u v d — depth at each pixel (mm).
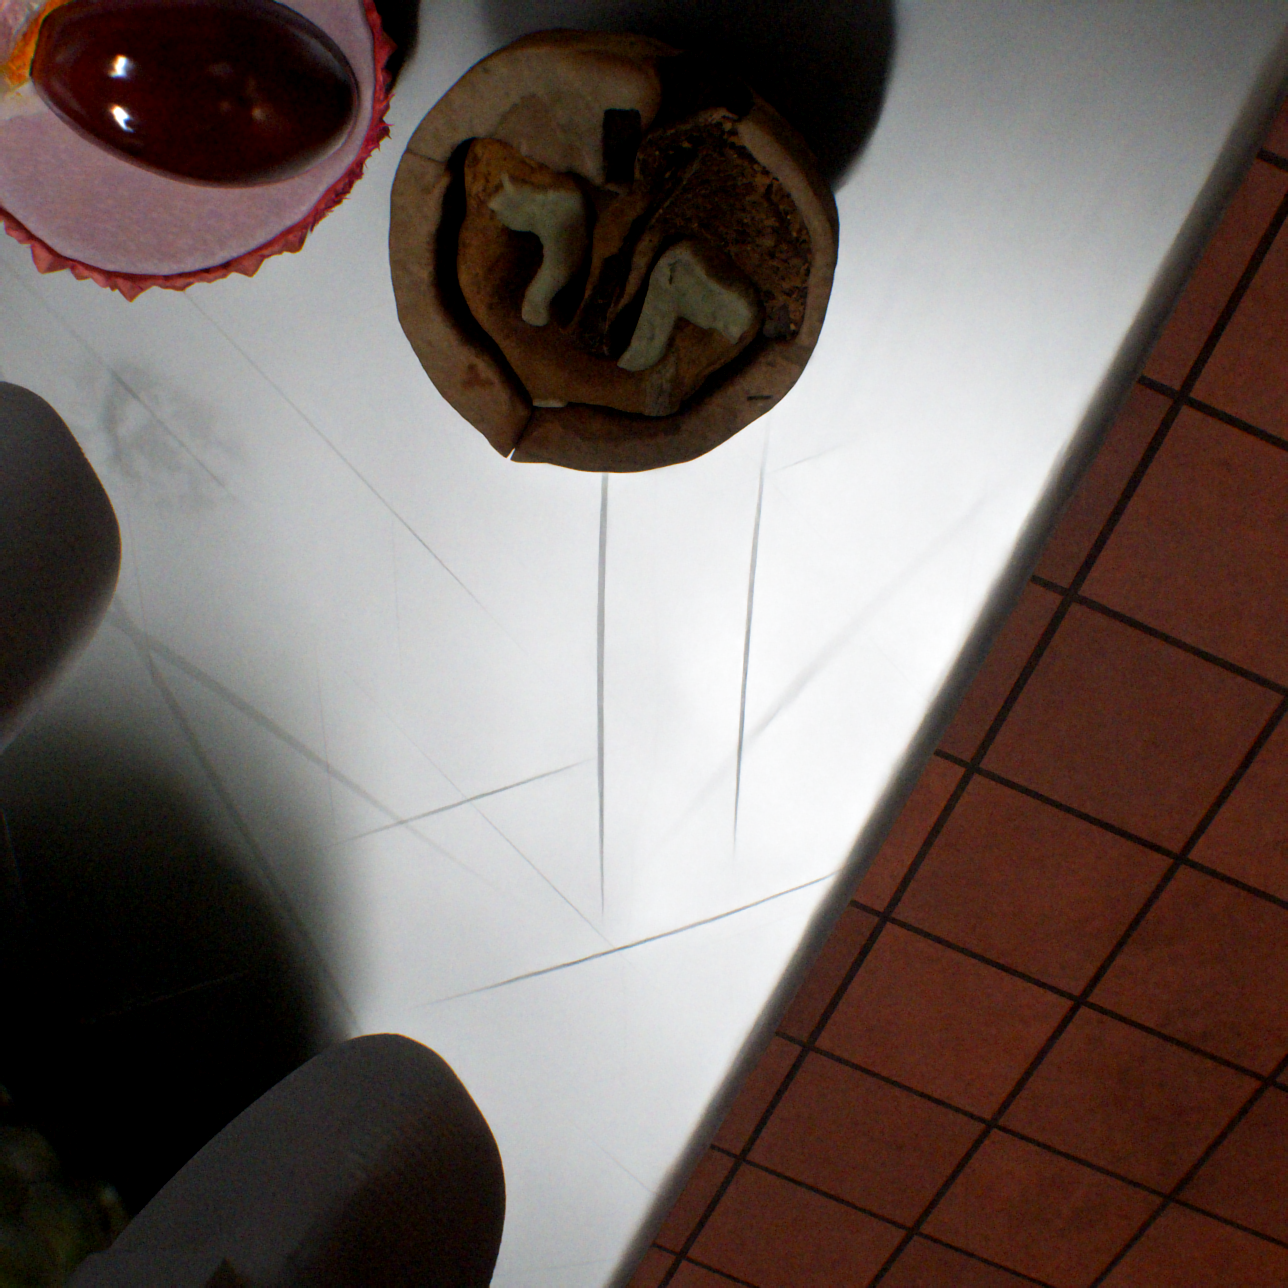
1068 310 168
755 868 213
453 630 206
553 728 210
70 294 196
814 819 207
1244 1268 1533
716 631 197
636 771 210
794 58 163
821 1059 1525
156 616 217
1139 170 160
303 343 192
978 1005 1450
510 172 154
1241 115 155
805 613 193
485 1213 148
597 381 162
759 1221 1654
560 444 166
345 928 236
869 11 159
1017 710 1297
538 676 206
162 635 218
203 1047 257
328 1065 150
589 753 210
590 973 229
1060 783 1319
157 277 168
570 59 147
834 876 211
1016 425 176
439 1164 144
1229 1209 1500
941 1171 1560
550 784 214
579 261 157
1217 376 1129
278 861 233
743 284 155
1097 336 169
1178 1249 1540
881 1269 1648
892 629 191
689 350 159
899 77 161
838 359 177
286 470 201
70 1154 253
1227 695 1246
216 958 246
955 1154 1545
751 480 186
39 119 155
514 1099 245
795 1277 1685
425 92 173
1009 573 185
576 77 148
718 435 161
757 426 183
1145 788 1303
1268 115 156
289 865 233
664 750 207
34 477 127
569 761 212
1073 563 1225
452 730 214
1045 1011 1436
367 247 184
